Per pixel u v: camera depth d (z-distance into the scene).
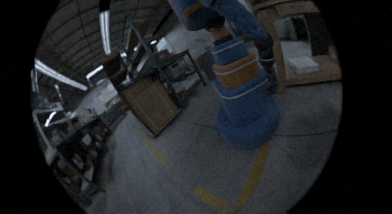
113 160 1.046
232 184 0.324
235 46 0.386
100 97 4.623
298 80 0.423
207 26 0.422
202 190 0.370
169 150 0.866
